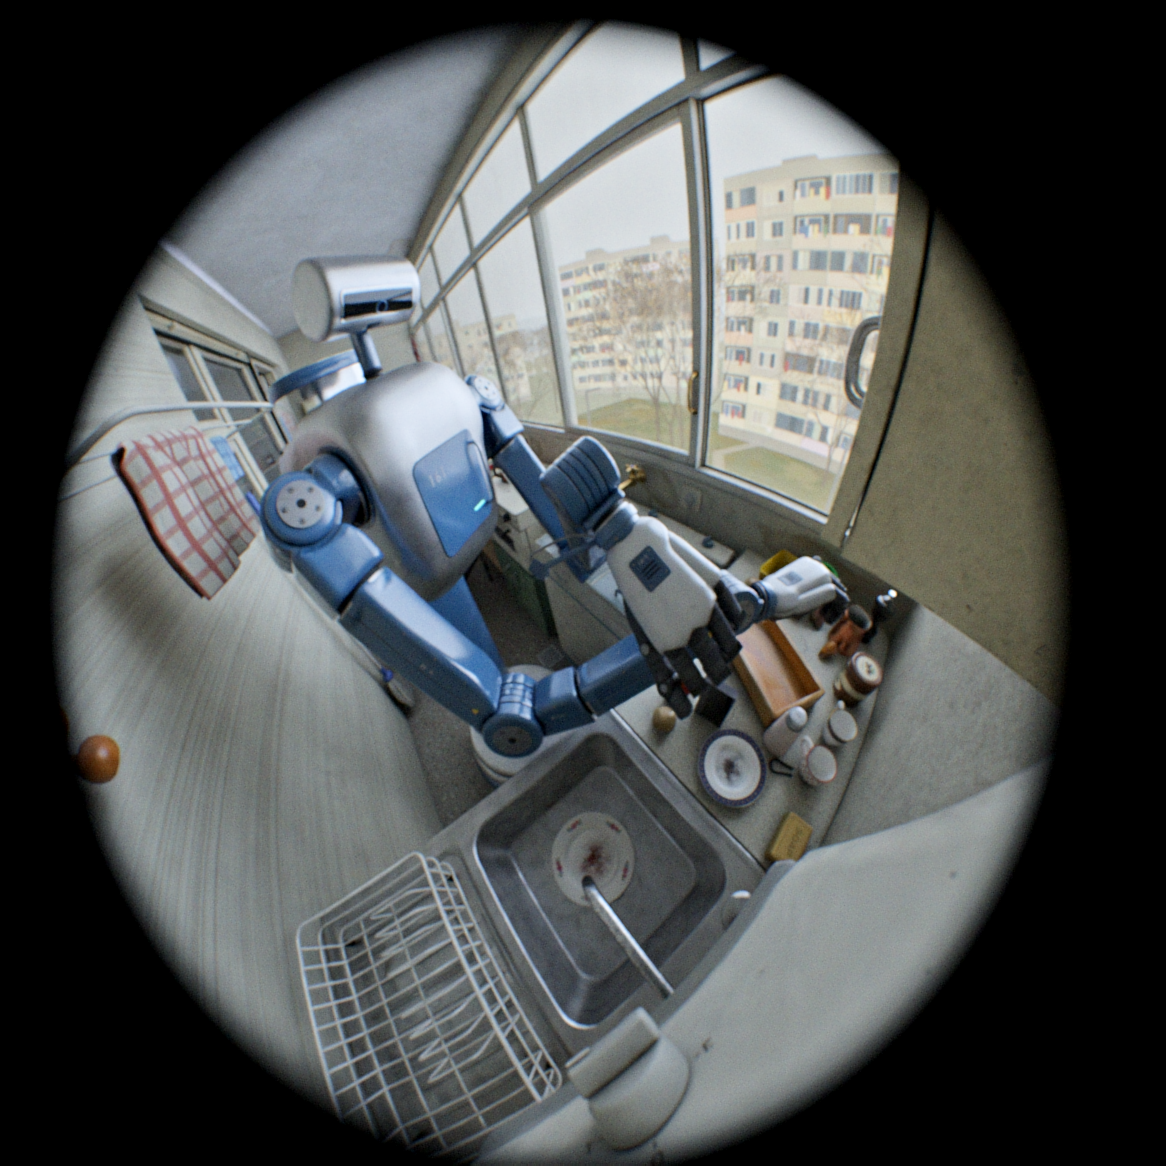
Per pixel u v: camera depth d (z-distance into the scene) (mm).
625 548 328
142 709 218
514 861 558
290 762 548
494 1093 179
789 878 92
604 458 317
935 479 83
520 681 516
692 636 292
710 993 69
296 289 235
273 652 689
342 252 1197
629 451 1126
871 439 106
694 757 500
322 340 290
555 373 1237
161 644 298
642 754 529
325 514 324
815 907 62
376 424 355
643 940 412
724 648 308
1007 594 62
